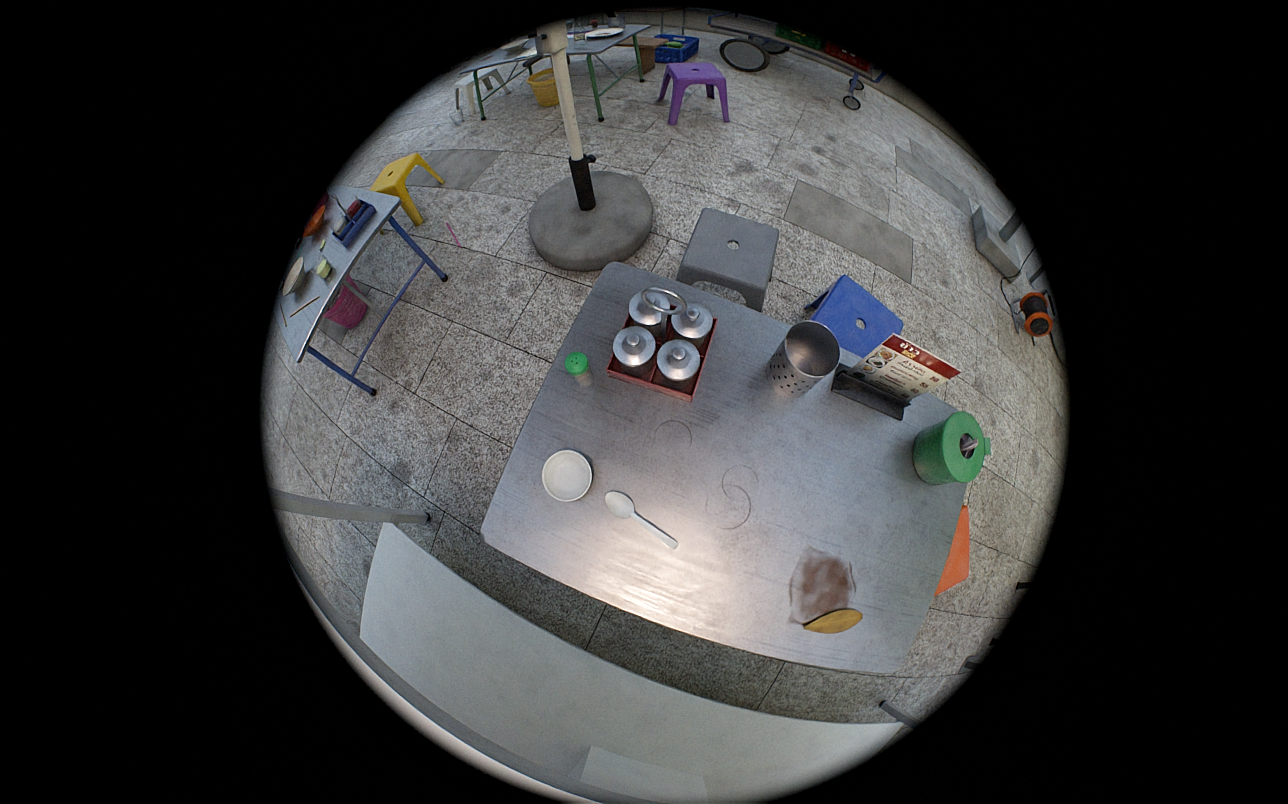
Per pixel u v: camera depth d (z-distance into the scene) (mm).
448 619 862
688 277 1070
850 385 716
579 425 699
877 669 583
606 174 1351
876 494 672
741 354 733
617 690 833
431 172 1383
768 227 1065
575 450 688
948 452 573
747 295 1059
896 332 994
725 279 1029
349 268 812
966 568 829
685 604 628
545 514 661
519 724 785
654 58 1679
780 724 798
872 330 994
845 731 772
